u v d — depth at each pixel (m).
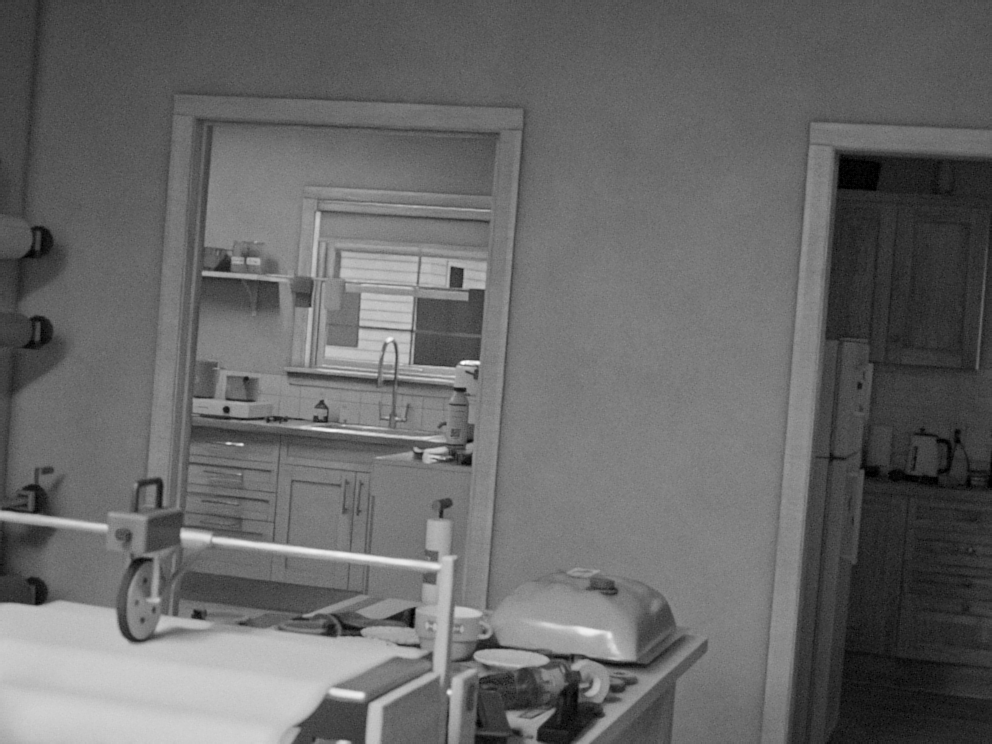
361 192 9.316
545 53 5.121
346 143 9.356
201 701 1.877
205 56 5.407
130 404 5.479
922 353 8.244
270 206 9.473
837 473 6.505
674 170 5.022
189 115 5.413
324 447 8.782
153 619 2.095
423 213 9.206
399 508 6.464
